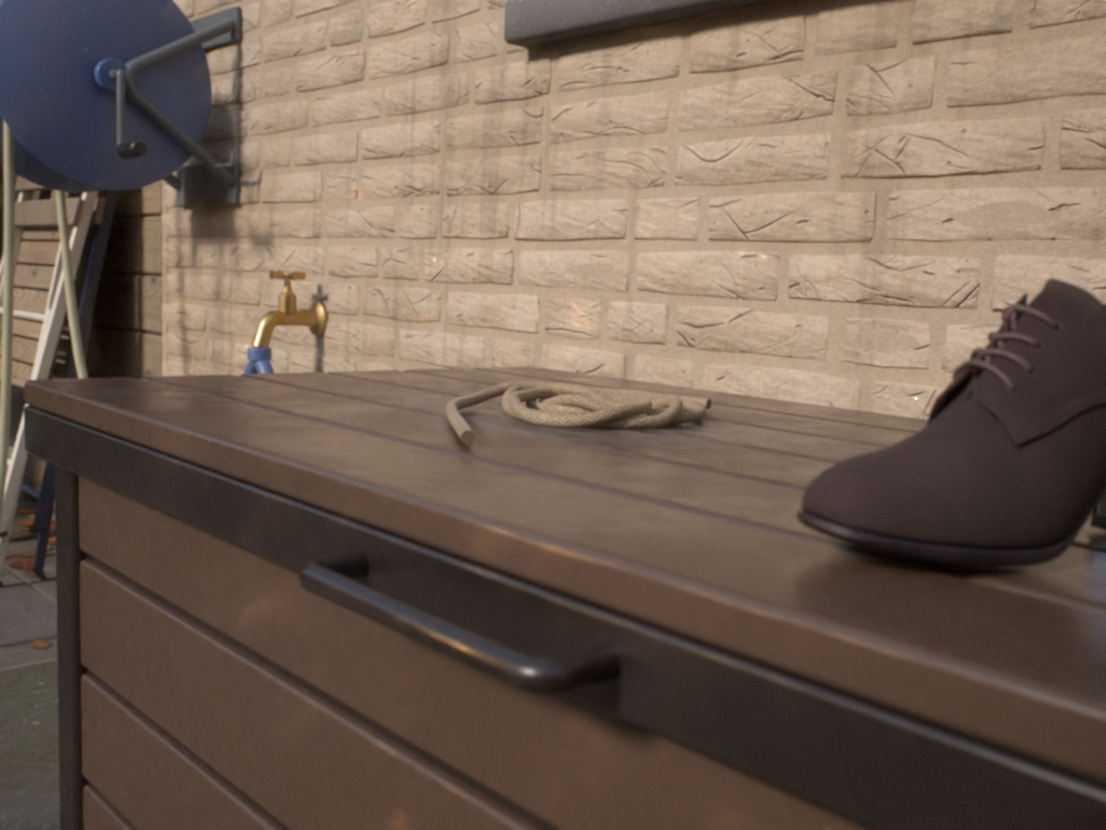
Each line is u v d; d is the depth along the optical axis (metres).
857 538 0.414
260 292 2.008
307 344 1.889
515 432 0.777
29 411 0.940
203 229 2.164
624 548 0.442
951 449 0.435
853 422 0.919
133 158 1.825
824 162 1.113
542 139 1.425
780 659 0.370
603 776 0.472
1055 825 0.304
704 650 0.396
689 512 0.531
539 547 0.458
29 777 1.465
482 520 0.488
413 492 0.536
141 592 0.854
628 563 0.423
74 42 1.835
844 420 0.928
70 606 0.949
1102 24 0.911
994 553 0.418
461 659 0.436
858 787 0.350
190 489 0.708
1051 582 0.420
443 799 0.561
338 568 0.544
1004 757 0.315
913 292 1.047
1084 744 0.297
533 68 1.425
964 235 1.008
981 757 0.319
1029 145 0.959
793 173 1.142
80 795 0.970
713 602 0.390
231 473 0.665
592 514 0.504
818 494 0.428
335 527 0.578
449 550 0.506
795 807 0.398
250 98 1.991
